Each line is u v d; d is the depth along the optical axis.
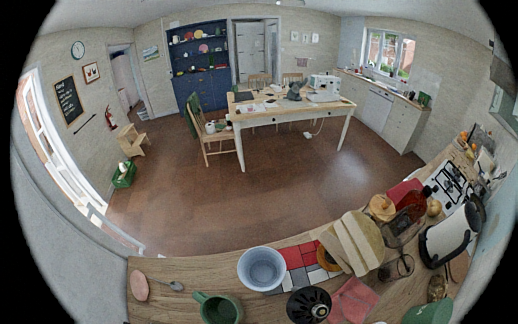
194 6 1.916
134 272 0.231
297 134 2.459
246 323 0.201
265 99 1.673
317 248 0.359
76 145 0.828
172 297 0.225
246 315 0.219
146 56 2.274
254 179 1.736
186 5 1.735
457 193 0.372
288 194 1.566
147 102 2.909
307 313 0.138
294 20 2.737
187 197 1.512
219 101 3.162
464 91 0.795
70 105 0.681
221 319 0.194
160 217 1.278
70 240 0.093
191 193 1.558
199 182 1.689
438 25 0.733
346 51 3.177
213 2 1.939
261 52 4.688
